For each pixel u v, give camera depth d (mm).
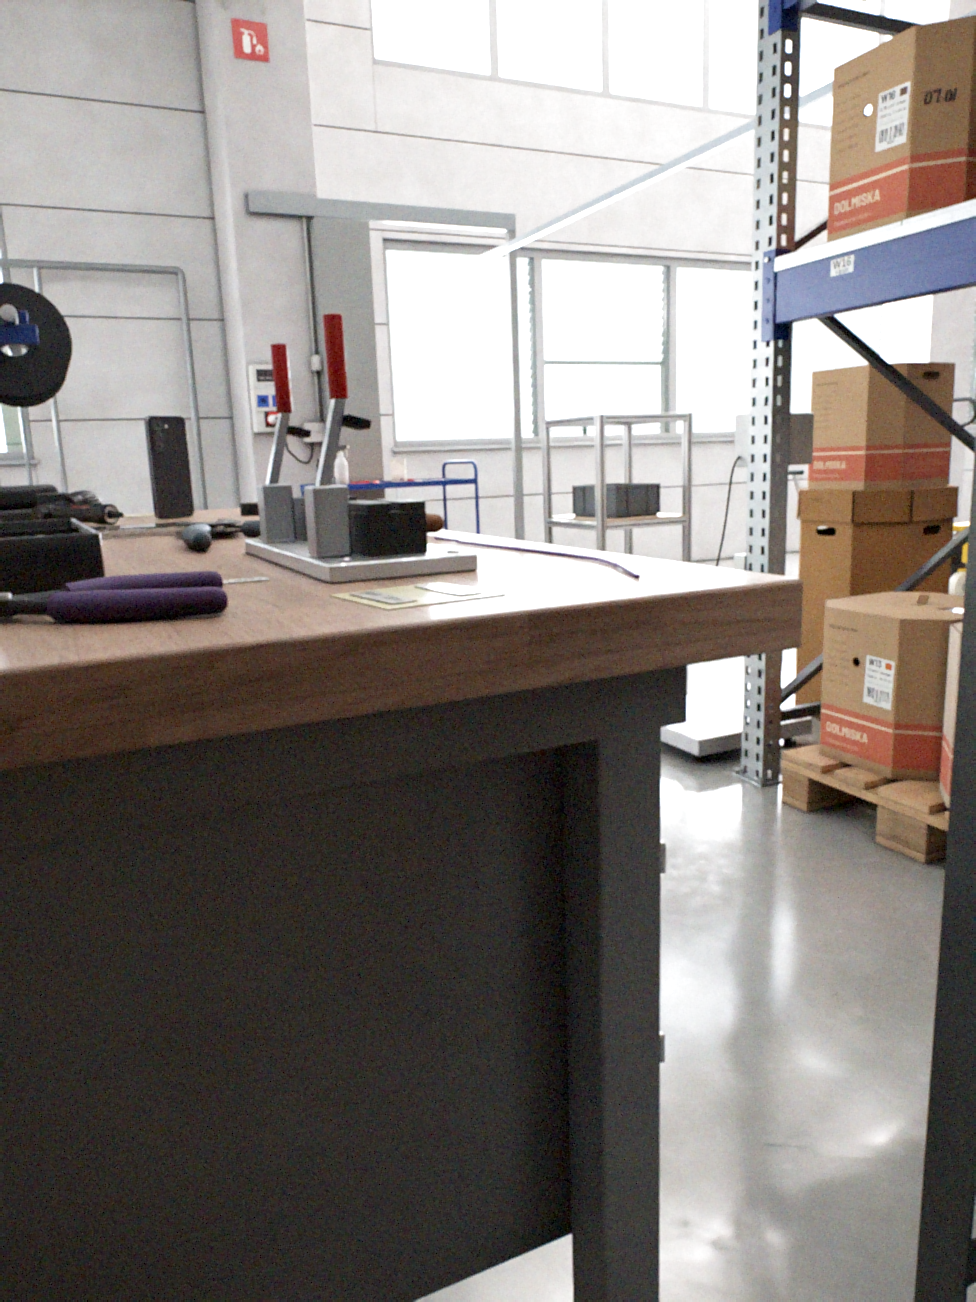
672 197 7480
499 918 572
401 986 551
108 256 5861
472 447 7092
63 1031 472
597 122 7096
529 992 591
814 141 7966
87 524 1351
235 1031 511
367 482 5645
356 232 5798
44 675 360
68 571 578
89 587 499
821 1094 1401
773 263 2408
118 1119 492
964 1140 360
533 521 7455
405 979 551
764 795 2618
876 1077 1433
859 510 3079
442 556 595
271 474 736
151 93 5805
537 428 7379
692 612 487
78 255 5790
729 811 2511
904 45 2037
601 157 7169
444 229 6739
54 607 453
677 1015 1611
